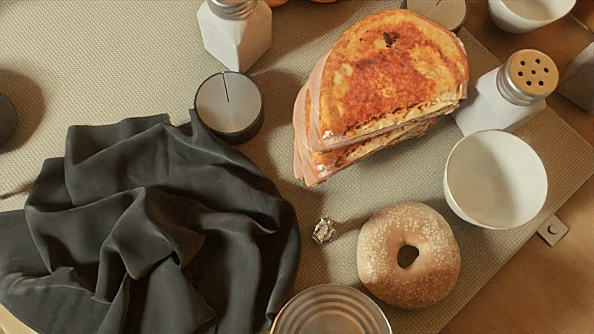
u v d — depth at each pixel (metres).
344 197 0.442
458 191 0.437
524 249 0.459
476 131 0.439
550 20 0.460
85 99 0.455
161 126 0.431
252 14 0.407
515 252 0.438
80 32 0.474
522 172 0.416
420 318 0.416
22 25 0.473
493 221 0.415
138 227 0.387
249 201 0.416
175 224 0.415
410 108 0.398
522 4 0.519
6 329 0.419
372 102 0.389
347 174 0.448
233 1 0.381
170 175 0.427
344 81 0.392
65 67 0.463
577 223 0.468
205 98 0.432
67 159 0.416
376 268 0.399
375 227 0.410
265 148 0.451
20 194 0.429
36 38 0.470
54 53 0.466
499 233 0.440
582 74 0.464
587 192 0.477
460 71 0.406
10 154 0.438
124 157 0.422
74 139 0.433
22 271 0.403
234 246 0.414
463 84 0.402
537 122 0.471
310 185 0.405
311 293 0.319
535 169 0.404
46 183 0.424
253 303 0.397
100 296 0.391
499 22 0.492
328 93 0.387
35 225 0.392
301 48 0.480
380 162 0.452
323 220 0.385
